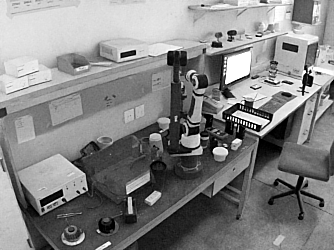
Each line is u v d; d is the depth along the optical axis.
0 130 1.307
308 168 2.355
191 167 1.769
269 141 3.517
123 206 1.550
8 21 1.372
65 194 1.524
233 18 2.851
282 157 2.519
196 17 2.440
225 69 2.713
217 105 2.653
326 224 2.390
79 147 1.909
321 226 2.374
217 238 2.309
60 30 1.611
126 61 1.758
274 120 2.484
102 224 1.372
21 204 1.513
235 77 2.896
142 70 1.816
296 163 2.420
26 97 1.317
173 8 2.211
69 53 1.704
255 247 2.216
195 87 1.503
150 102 2.277
